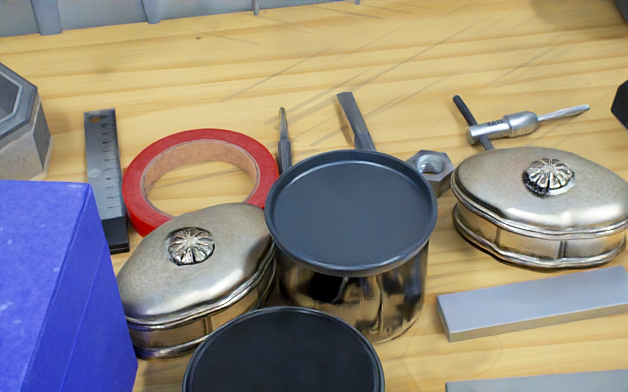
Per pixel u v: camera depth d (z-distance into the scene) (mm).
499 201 663
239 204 672
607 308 648
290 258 602
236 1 920
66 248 505
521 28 876
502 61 845
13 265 498
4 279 492
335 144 781
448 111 802
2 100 735
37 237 511
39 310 477
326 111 809
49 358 481
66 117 817
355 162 658
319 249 606
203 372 557
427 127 790
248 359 561
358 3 804
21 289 487
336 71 844
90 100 831
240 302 643
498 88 820
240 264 633
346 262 598
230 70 851
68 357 509
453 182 689
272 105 817
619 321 650
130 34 893
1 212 524
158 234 651
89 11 909
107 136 789
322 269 589
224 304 624
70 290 509
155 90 836
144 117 813
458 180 684
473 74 834
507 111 800
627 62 837
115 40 888
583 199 655
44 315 475
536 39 864
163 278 622
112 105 825
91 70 859
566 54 848
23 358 458
